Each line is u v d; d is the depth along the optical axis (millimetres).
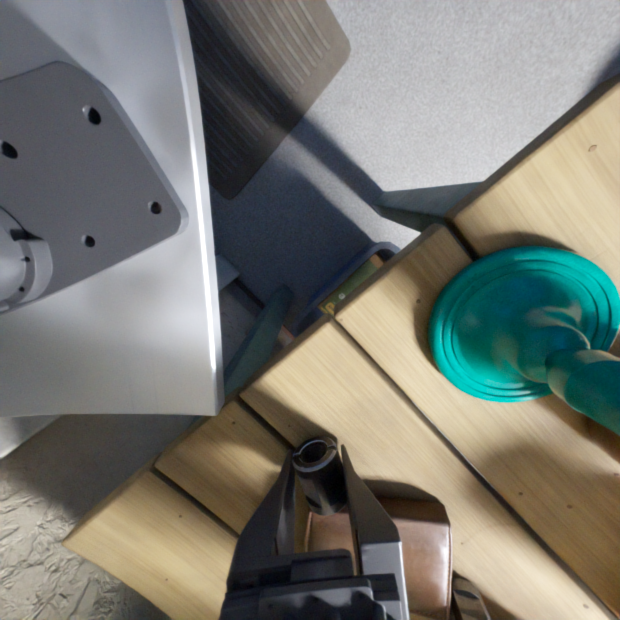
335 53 797
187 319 208
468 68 805
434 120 835
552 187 195
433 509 261
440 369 225
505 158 859
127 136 168
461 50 797
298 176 883
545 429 246
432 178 876
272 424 253
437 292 216
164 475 277
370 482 267
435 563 257
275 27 786
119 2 163
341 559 173
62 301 207
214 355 217
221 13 787
